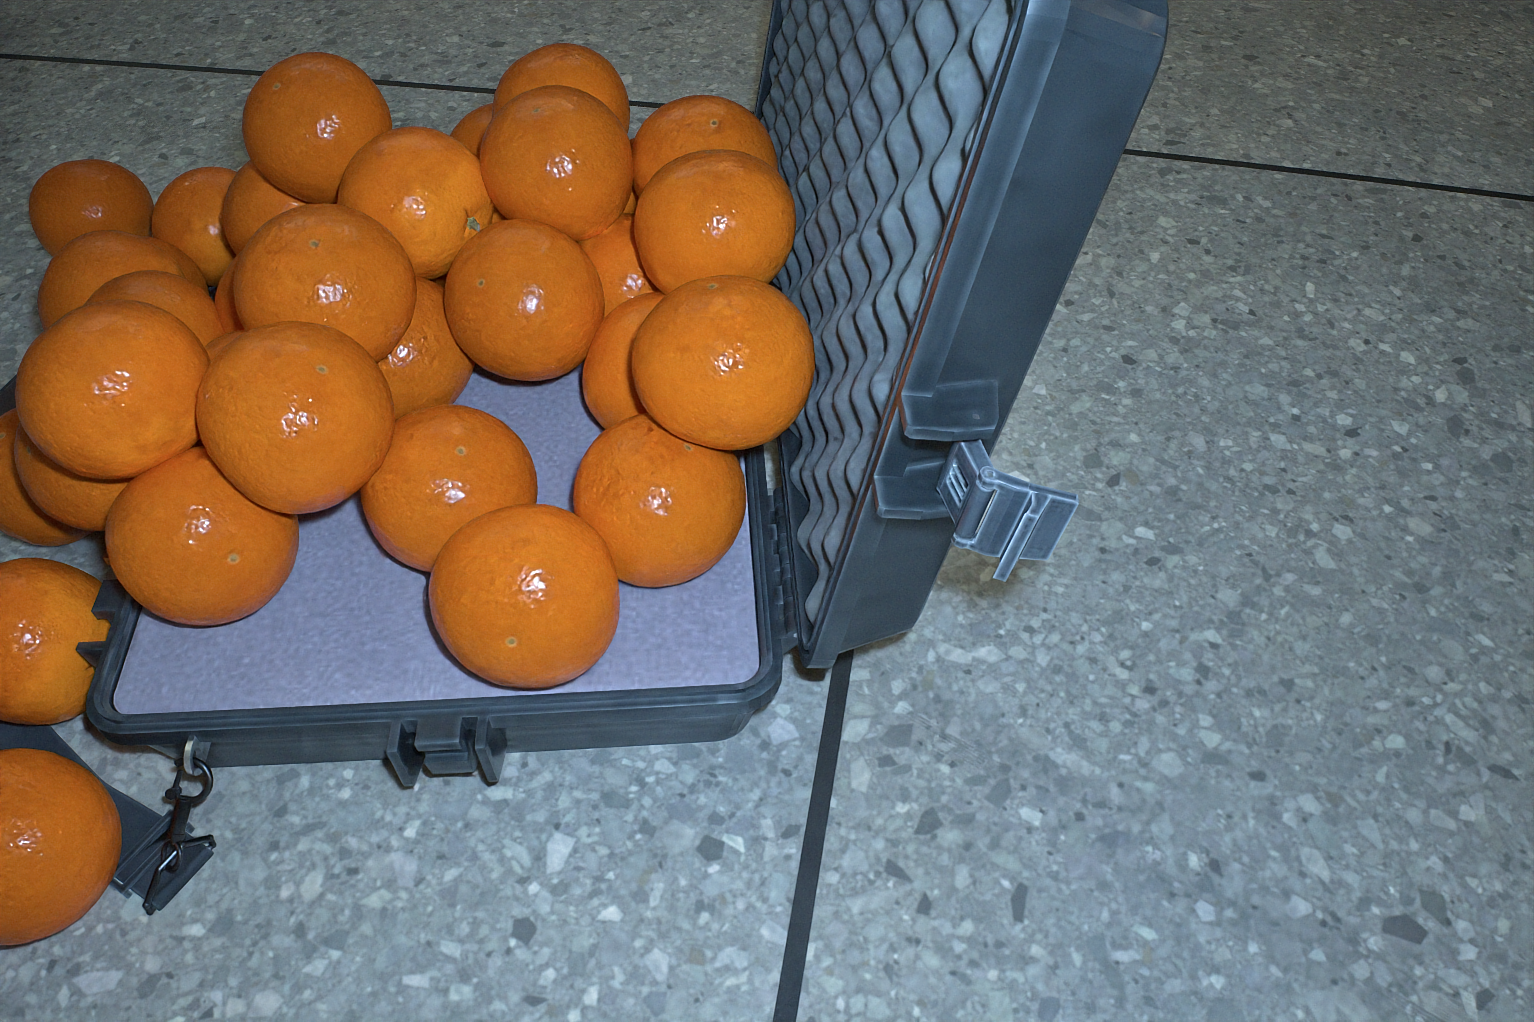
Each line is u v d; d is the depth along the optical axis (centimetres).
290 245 39.8
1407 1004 37.5
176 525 37.6
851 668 46.8
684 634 42.1
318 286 39.7
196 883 40.3
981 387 29.8
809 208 46.6
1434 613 48.7
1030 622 48.4
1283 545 51.3
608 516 39.6
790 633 41.7
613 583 38.3
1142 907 39.9
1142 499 53.2
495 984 38.0
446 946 38.9
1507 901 39.9
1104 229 68.1
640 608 42.9
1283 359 60.1
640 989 38.0
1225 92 79.9
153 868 40.2
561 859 41.1
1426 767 43.7
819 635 37.2
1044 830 41.9
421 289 46.7
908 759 43.9
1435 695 45.9
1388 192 71.4
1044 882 40.6
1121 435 56.1
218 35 85.6
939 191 27.5
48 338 36.4
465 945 38.9
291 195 50.4
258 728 39.2
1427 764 43.7
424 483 39.7
